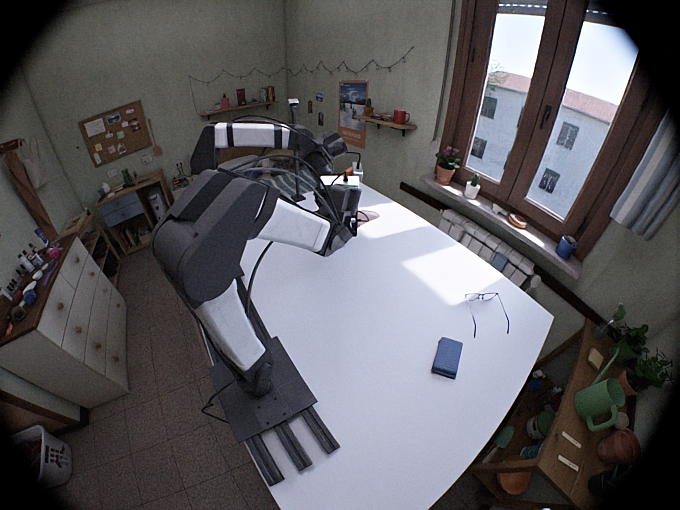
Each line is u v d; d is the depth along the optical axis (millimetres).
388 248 866
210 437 972
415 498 287
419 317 633
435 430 394
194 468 817
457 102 1006
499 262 1043
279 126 486
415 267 790
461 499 700
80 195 1644
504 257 1036
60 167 1330
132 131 1701
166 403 1074
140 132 1768
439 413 423
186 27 1378
